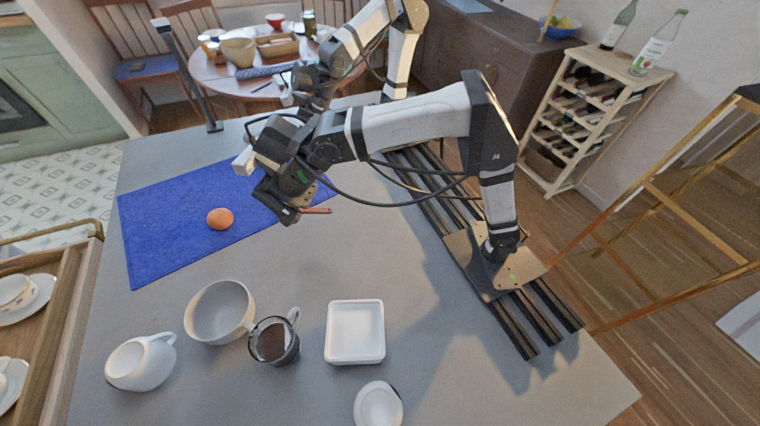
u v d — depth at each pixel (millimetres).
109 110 2035
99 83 1903
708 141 2160
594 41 1692
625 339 1407
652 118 1551
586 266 1669
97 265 780
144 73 2090
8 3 1648
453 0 2206
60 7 1754
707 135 2155
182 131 1046
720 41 1245
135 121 2231
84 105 1983
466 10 2049
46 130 1990
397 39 775
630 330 1436
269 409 515
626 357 1353
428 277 695
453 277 697
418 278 692
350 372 557
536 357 586
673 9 1348
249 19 2403
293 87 704
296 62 679
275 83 1474
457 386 548
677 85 1417
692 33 1315
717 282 876
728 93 1271
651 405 1231
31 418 545
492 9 2096
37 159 2116
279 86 1429
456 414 519
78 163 2102
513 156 397
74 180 1989
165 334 548
